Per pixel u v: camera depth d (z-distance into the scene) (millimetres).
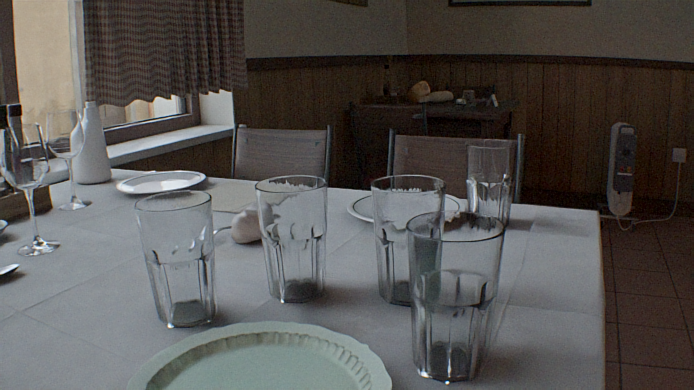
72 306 554
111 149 1509
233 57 1820
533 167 3454
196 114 1973
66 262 689
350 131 2877
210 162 1827
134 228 838
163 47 1491
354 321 521
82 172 1159
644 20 2890
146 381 385
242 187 1086
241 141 1588
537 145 3407
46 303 559
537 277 599
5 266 669
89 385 406
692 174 2967
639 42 2940
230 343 458
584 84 3170
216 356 444
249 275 642
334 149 2715
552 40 3193
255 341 463
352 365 420
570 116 3261
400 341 478
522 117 3408
